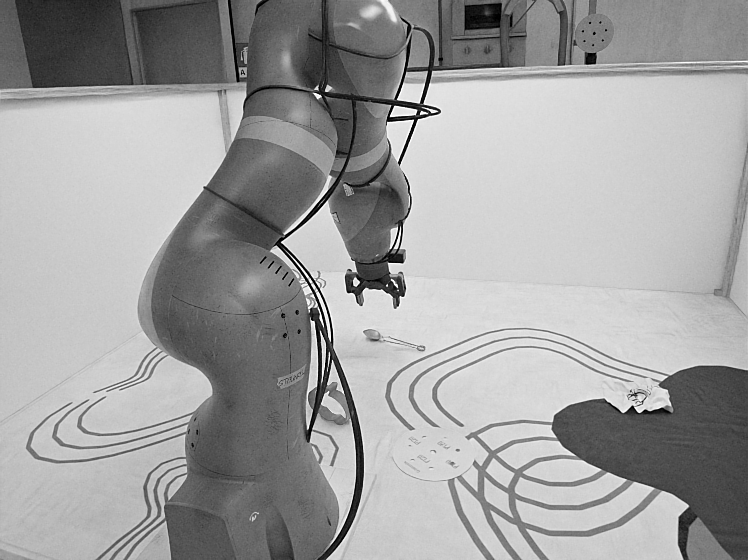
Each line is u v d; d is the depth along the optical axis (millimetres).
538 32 2814
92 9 3486
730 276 1510
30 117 1103
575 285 1673
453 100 1586
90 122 1263
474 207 1681
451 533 764
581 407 1047
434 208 1719
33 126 1112
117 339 1396
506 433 981
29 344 1136
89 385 1209
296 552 693
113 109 1332
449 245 1748
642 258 1585
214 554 634
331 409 1083
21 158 1090
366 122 805
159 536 762
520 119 1550
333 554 723
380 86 741
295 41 697
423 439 975
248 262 603
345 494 833
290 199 669
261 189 646
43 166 1144
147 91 1420
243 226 673
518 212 1646
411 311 1540
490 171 1627
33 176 1121
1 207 1053
